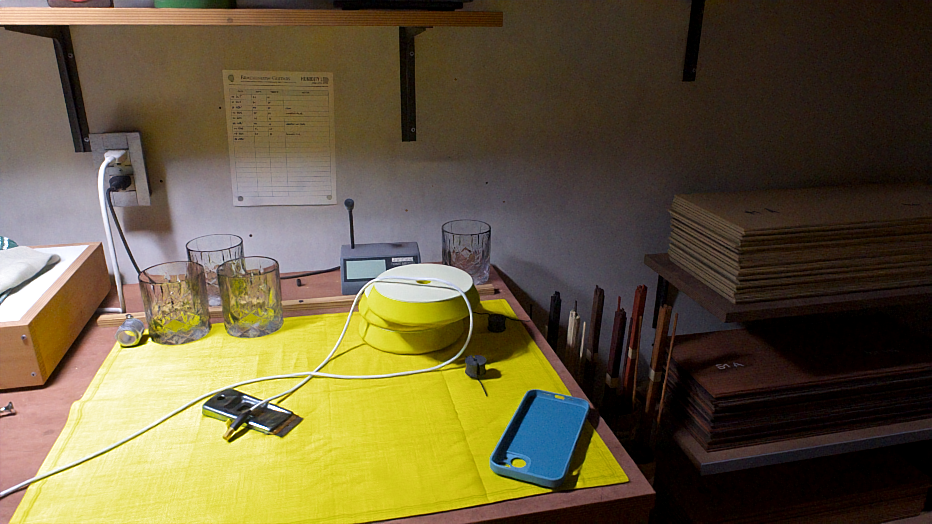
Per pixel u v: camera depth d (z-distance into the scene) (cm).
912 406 124.7
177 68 98.7
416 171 112.7
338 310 98.3
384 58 105.0
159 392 76.1
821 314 144.8
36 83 95.2
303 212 110.8
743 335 132.9
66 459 64.5
